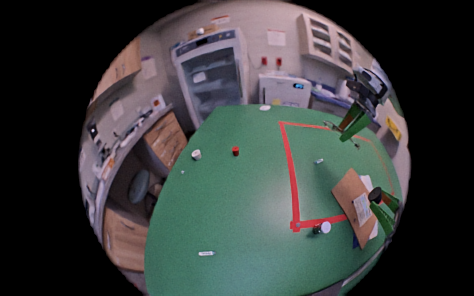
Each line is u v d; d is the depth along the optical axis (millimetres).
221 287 117
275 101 873
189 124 1822
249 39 650
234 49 466
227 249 195
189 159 404
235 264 168
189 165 383
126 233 261
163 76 929
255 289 112
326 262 120
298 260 153
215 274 145
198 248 194
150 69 606
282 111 625
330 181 280
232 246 201
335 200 235
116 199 453
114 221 189
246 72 767
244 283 128
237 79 684
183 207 272
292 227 216
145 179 626
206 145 451
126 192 638
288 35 493
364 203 182
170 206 273
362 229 127
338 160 331
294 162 349
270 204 266
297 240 191
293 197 270
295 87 718
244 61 627
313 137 433
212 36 347
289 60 817
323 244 162
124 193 603
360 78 73
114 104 310
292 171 326
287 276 128
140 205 835
